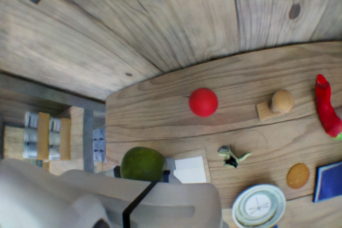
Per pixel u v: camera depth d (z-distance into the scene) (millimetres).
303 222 109
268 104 181
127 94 349
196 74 268
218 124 231
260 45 219
